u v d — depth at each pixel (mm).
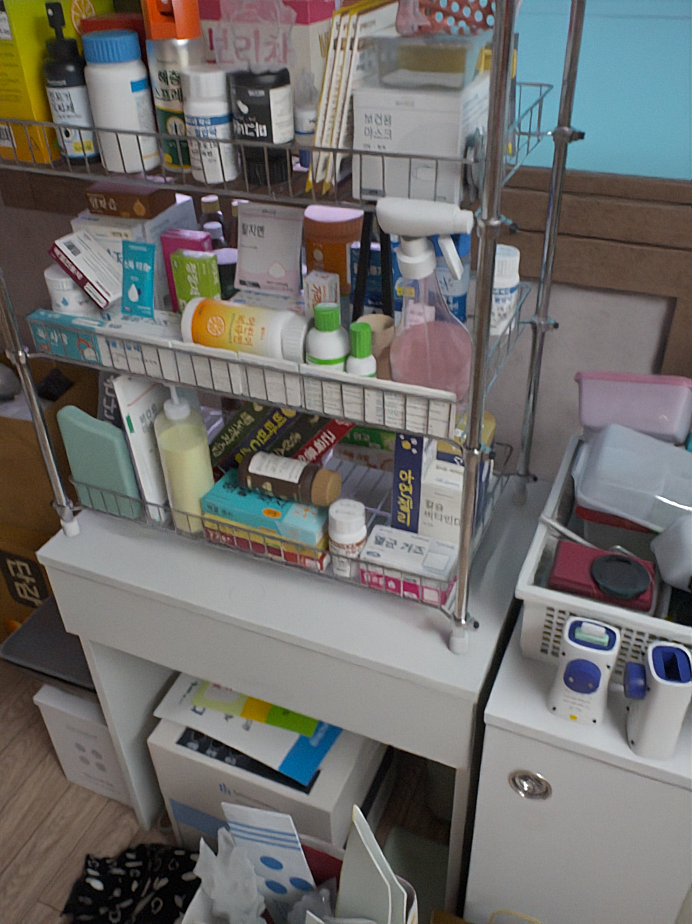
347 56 650
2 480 1569
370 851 925
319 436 1001
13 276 1670
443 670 923
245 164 717
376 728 1018
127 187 963
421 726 978
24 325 1738
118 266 951
